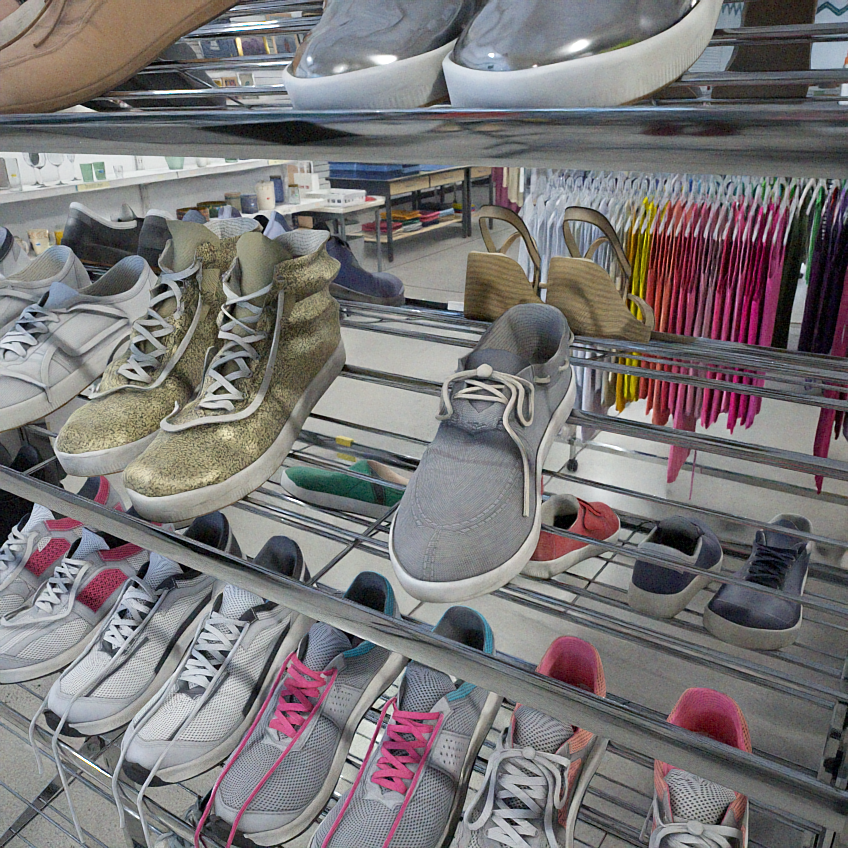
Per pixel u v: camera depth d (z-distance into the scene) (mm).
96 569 877
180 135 391
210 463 541
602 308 825
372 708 773
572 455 3347
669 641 407
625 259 848
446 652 403
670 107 262
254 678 763
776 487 2663
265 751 674
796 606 837
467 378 512
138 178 4198
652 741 352
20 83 476
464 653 396
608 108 272
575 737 610
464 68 302
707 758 338
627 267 855
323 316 651
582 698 364
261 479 569
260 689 772
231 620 758
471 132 305
